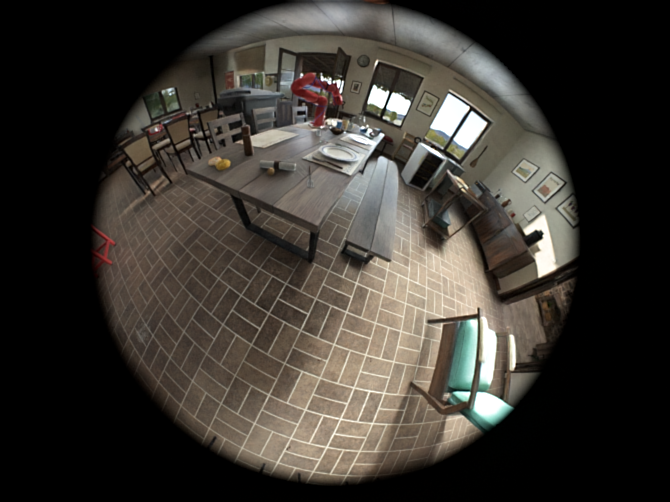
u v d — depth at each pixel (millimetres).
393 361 803
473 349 529
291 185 503
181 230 973
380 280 1194
